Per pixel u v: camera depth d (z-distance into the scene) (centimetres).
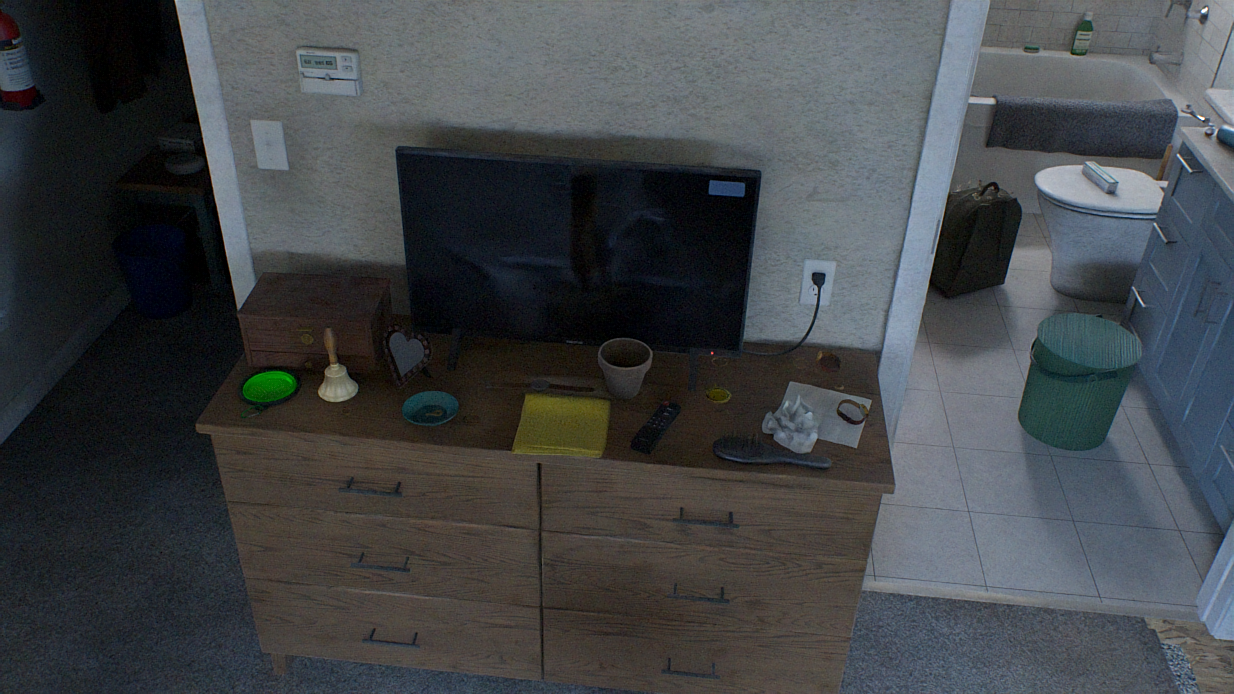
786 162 226.3
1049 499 330.9
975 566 306.8
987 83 526.3
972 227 409.5
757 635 240.0
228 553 304.4
